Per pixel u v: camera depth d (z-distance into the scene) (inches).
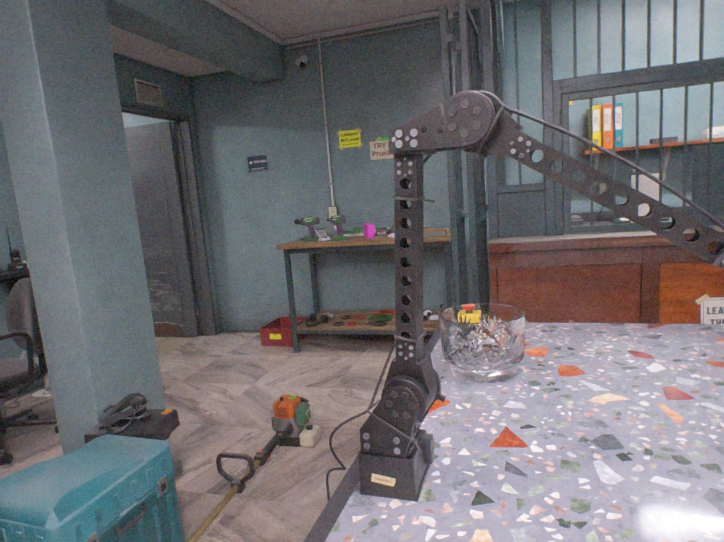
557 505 27.15
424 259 165.88
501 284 84.02
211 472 92.76
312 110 168.67
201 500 84.16
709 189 77.75
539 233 86.91
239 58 142.32
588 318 80.81
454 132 23.93
